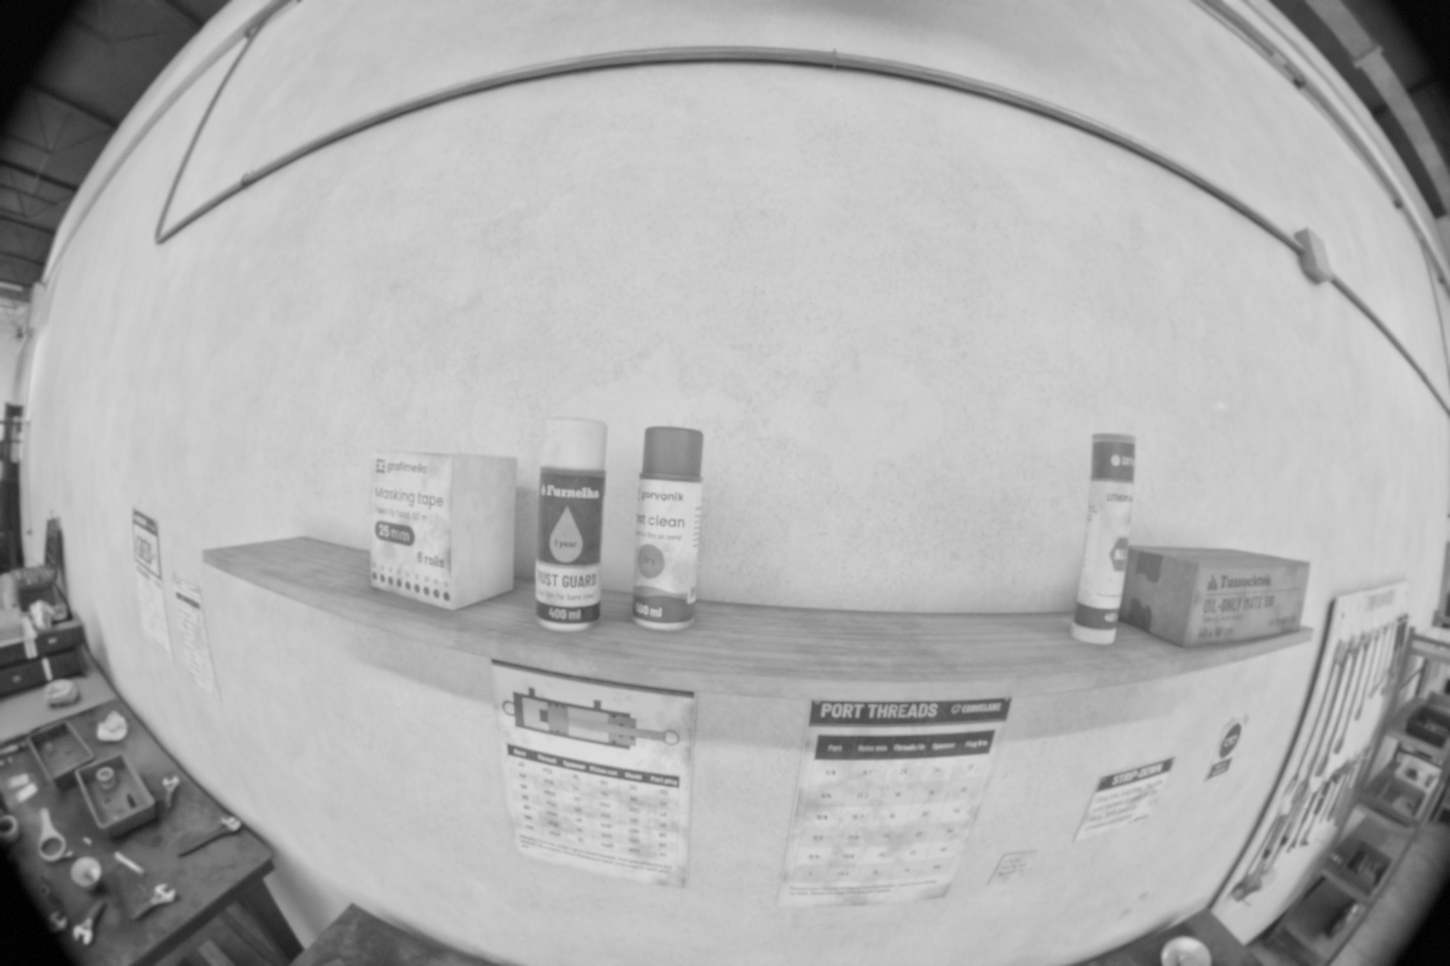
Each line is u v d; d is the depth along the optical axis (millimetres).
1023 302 552
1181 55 503
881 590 569
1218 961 298
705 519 577
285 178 609
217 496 626
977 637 460
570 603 414
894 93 553
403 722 607
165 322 641
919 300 560
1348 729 466
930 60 548
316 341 604
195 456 631
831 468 569
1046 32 530
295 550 510
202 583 636
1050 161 543
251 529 620
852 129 558
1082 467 552
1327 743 475
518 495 588
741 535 576
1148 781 547
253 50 629
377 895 630
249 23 584
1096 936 555
